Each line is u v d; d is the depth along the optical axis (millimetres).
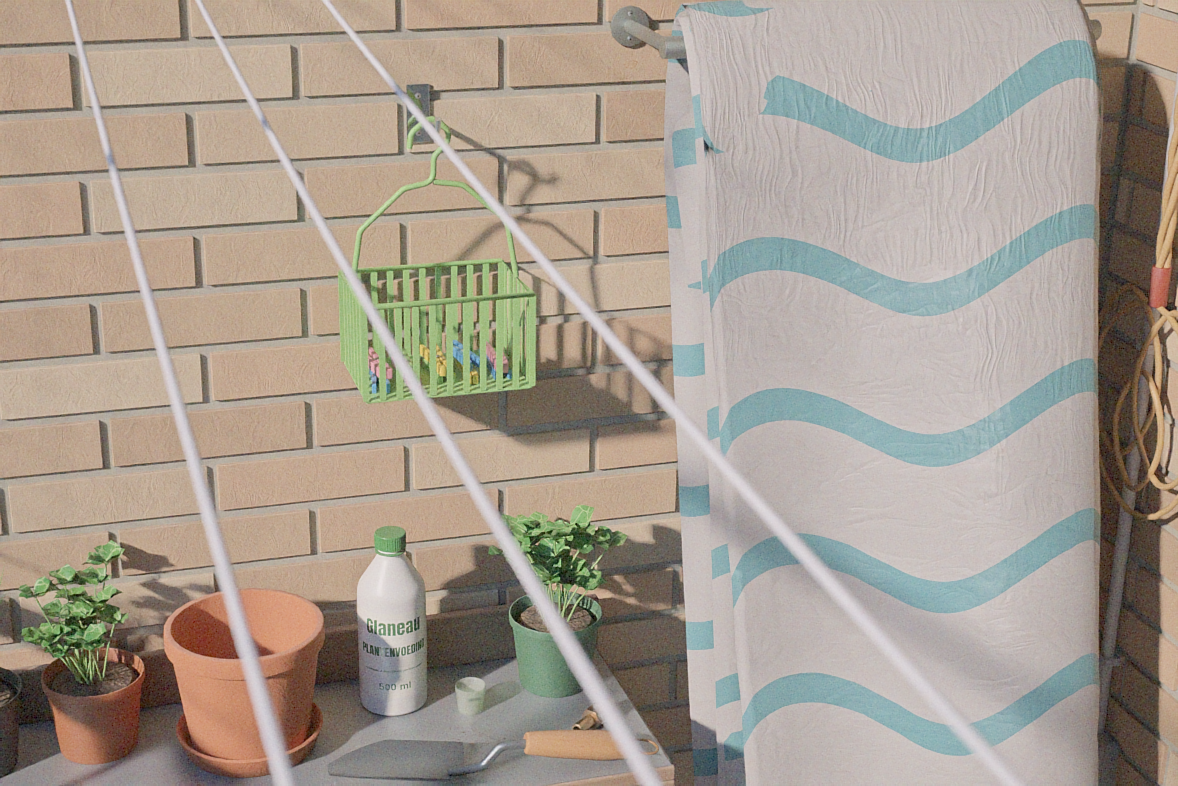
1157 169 2089
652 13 1926
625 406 2078
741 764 2086
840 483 1961
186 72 1806
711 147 1802
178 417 534
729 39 1798
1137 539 2195
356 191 1899
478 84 1898
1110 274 2207
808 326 1904
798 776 2034
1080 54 1868
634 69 1942
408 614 1949
